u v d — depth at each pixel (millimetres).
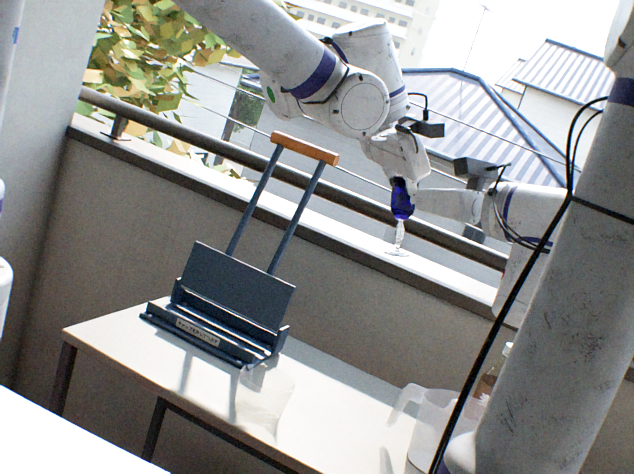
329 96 1068
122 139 2106
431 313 1746
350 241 1831
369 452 1306
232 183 2029
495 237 1255
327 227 1894
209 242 1957
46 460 1065
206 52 7666
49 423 1158
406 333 1775
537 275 1138
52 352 2220
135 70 6064
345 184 18748
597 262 675
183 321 1525
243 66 26989
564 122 26047
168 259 2013
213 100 27193
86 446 1135
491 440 733
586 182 699
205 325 1589
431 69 20671
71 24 1927
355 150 18545
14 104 1861
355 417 1420
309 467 1201
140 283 2058
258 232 1898
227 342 1490
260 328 1603
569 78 26773
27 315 2244
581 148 25924
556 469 707
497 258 1730
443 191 1234
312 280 1855
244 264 1582
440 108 18940
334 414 1405
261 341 1603
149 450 1874
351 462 1254
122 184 2045
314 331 1868
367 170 18480
